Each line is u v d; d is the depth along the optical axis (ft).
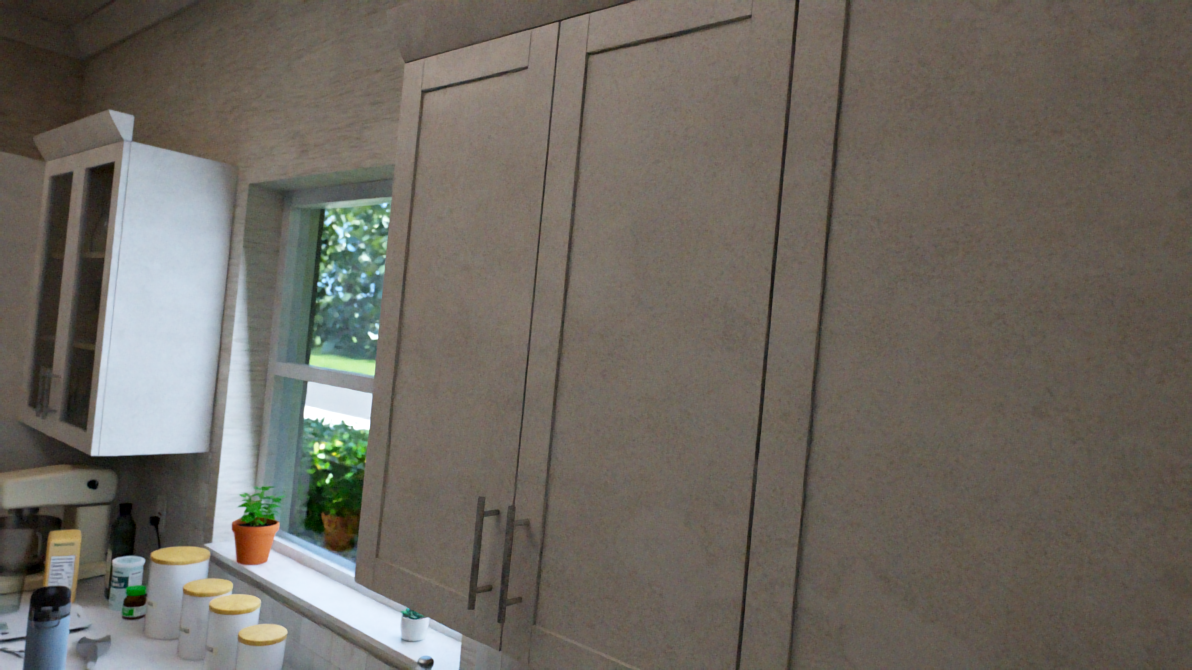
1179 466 2.110
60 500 8.327
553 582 3.539
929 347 2.553
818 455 2.772
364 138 6.782
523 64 3.895
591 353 3.493
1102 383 2.238
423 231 4.357
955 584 2.450
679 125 3.271
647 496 3.238
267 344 8.388
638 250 3.363
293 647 6.862
